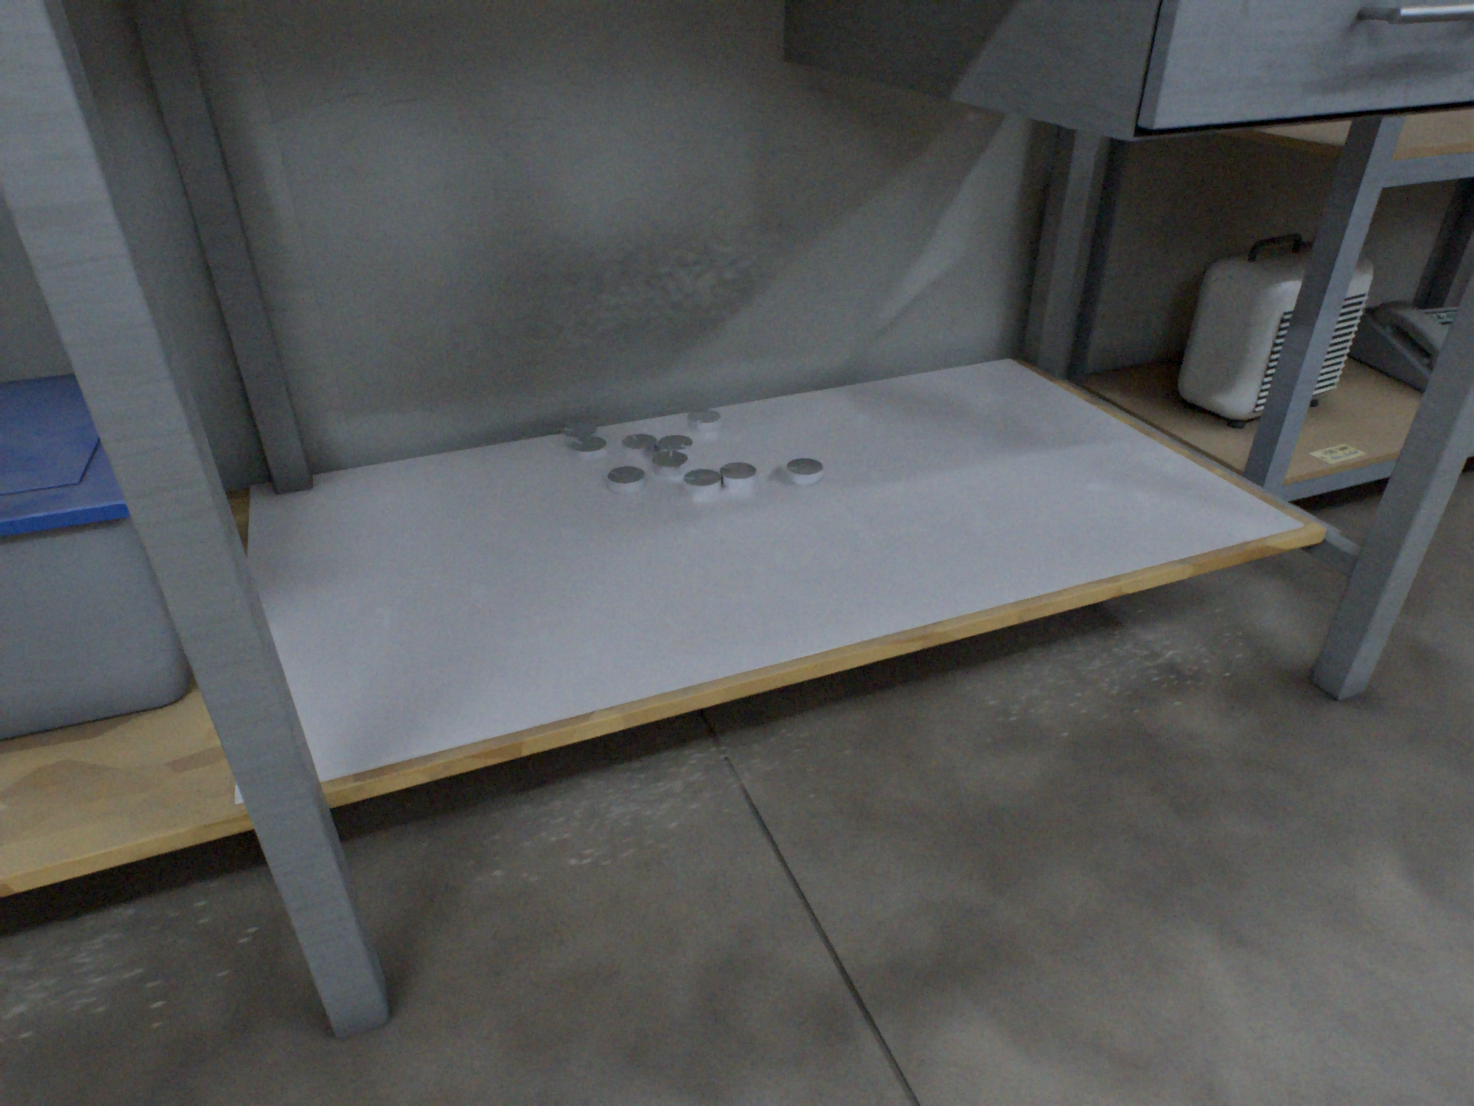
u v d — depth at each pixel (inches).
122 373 18.45
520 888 34.43
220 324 42.23
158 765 29.77
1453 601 48.87
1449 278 69.25
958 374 55.73
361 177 41.45
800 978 31.38
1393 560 38.78
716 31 43.84
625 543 40.34
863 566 38.74
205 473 20.01
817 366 54.58
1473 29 26.76
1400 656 45.18
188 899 34.16
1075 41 26.30
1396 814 37.09
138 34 34.27
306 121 39.71
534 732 30.88
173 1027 30.14
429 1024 30.15
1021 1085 28.43
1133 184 56.41
